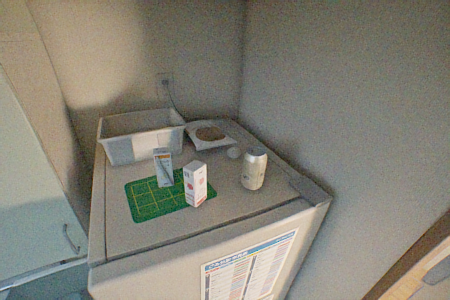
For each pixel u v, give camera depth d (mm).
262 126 961
